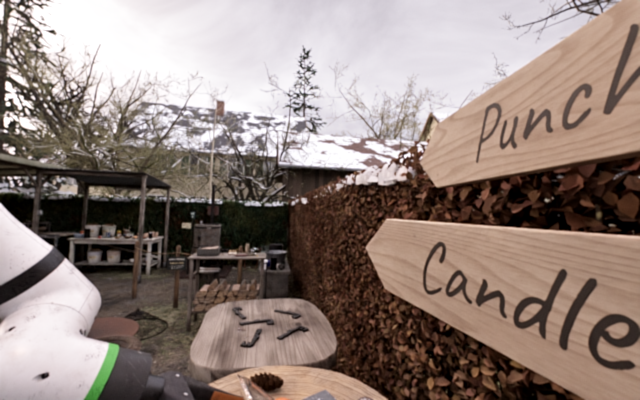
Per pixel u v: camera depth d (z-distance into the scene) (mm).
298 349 970
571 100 249
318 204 2954
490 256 277
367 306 1561
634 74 201
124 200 6674
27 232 422
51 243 6488
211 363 867
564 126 255
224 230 7005
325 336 1077
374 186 1548
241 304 1406
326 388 700
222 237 6994
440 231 347
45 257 423
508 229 260
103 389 364
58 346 357
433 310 353
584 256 202
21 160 4529
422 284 376
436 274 351
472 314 295
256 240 7131
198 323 3527
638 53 199
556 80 265
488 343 275
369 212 1655
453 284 323
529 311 238
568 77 253
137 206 6713
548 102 273
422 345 991
